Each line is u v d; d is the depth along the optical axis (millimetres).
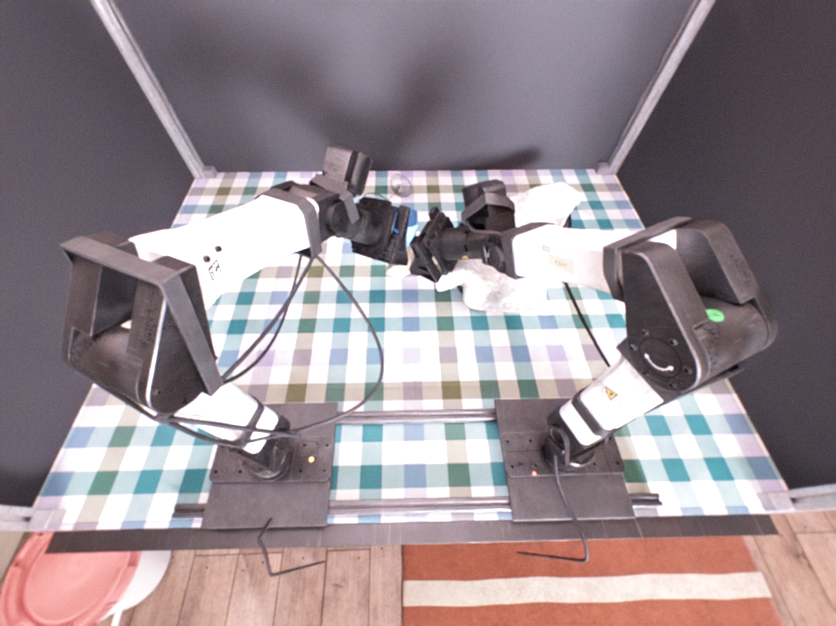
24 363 576
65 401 644
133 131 817
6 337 550
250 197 1015
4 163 551
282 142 999
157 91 857
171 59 822
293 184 437
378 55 824
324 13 757
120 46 774
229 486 580
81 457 628
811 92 561
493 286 738
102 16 729
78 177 677
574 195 859
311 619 1115
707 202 755
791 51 589
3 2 553
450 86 884
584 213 984
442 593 1147
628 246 310
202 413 350
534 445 608
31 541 1002
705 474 617
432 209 635
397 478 612
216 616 1118
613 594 1148
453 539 566
